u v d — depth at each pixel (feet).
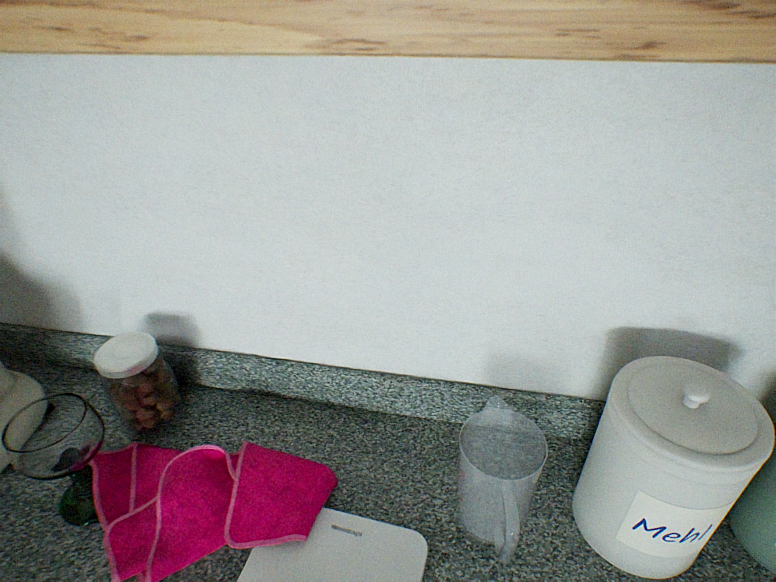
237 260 1.873
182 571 1.627
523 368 1.902
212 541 1.657
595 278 1.610
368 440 2.029
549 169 1.432
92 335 2.300
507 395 1.940
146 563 1.613
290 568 1.569
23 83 1.611
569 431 1.980
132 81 1.530
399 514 1.768
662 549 1.463
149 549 1.655
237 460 1.883
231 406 2.193
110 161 1.723
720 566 1.593
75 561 1.663
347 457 1.966
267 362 2.125
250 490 1.786
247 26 0.673
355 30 0.649
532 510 1.765
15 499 1.854
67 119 1.658
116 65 1.509
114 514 1.767
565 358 1.831
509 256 1.628
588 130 1.346
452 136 1.433
